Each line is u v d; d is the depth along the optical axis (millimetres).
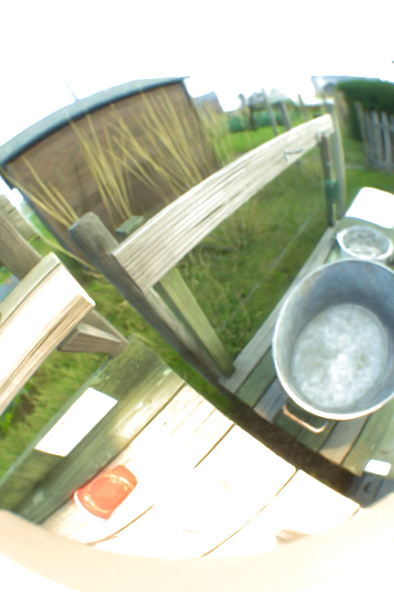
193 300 473
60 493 326
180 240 367
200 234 391
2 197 216
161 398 420
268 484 247
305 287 610
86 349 230
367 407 347
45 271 206
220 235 1823
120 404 445
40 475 351
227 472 283
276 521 200
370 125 1441
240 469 279
